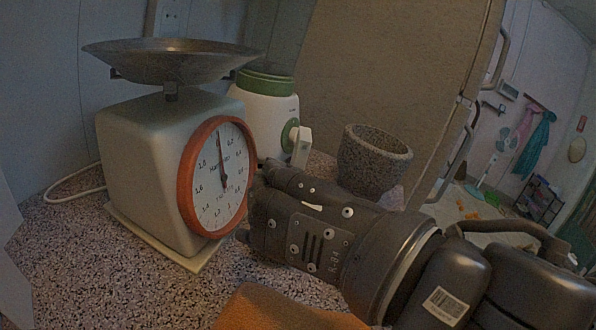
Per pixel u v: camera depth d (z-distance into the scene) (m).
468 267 0.063
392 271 0.085
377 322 0.092
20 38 0.123
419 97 0.494
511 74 2.203
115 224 0.251
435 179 0.558
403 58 0.471
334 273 0.118
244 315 0.188
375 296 0.085
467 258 0.064
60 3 0.156
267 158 0.177
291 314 0.206
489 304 0.056
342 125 0.602
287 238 0.134
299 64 0.576
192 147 0.202
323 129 0.628
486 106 2.571
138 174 0.199
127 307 0.174
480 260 0.064
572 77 1.626
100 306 0.160
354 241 0.112
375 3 0.438
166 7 0.312
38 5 0.124
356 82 0.541
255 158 0.323
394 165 0.367
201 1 0.409
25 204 0.200
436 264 0.071
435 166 0.543
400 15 0.429
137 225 0.255
